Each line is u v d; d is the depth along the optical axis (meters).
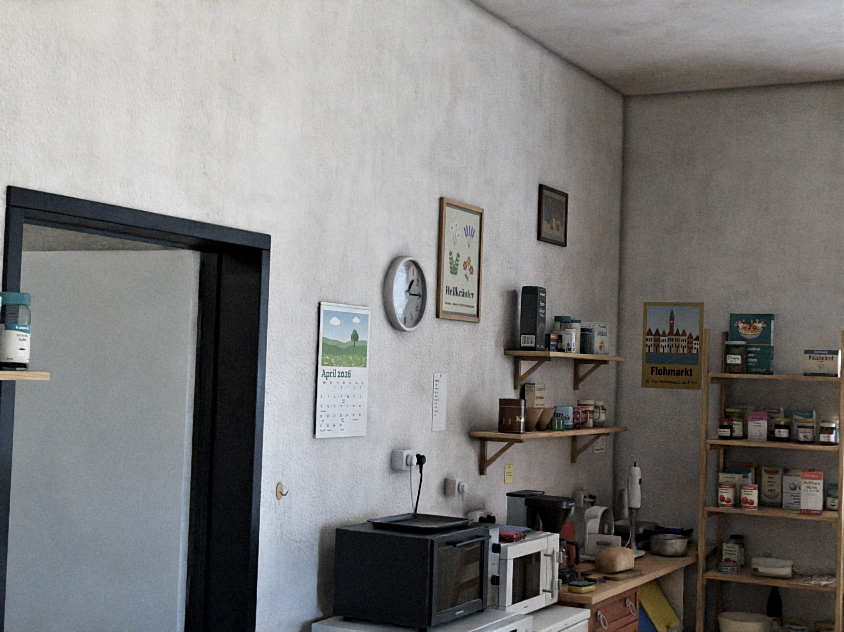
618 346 6.272
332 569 3.966
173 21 3.262
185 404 3.645
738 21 4.930
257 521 3.590
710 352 6.051
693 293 6.105
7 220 2.765
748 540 5.918
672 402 6.127
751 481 5.824
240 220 3.524
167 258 3.696
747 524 5.924
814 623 5.757
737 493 5.687
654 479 6.149
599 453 6.065
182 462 3.639
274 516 3.685
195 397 3.743
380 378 4.217
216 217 3.428
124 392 3.732
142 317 3.720
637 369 6.219
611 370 6.200
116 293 3.762
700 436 6.052
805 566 5.789
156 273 3.709
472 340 4.829
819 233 5.838
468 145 4.781
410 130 4.380
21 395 3.883
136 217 3.127
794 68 5.638
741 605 5.918
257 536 3.591
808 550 5.787
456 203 4.660
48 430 3.836
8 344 2.579
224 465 3.618
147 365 3.704
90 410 3.777
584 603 4.521
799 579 5.572
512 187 5.140
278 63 3.677
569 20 4.997
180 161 3.292
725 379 5.875
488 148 4.936
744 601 5.912
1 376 2.505
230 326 3.634
